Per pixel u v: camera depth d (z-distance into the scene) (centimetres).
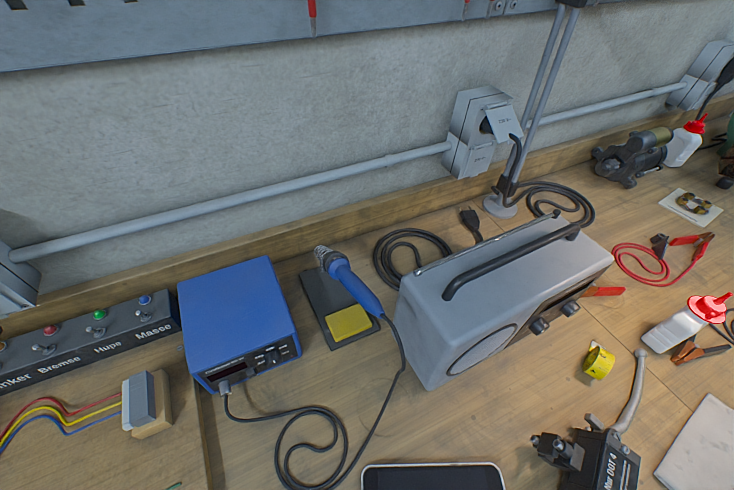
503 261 35.2
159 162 38.2
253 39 32.6
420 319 36.2
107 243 42.3
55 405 39.1
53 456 35.7
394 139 51.3
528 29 48.1
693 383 45.0
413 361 42.8
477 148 52.9
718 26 68.8
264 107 39.1
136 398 36.0
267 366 40.0
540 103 51.8
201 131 37.8
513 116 48.6
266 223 51.7
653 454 39.2
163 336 44.9
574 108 66.5
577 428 38.3
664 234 61.8
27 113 30.0
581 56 56.9
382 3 35.6
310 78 39.1
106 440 36.8
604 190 73.4
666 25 61.2
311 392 42.7
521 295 35.8
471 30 44.1
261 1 30.8
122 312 42.9
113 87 31.5
